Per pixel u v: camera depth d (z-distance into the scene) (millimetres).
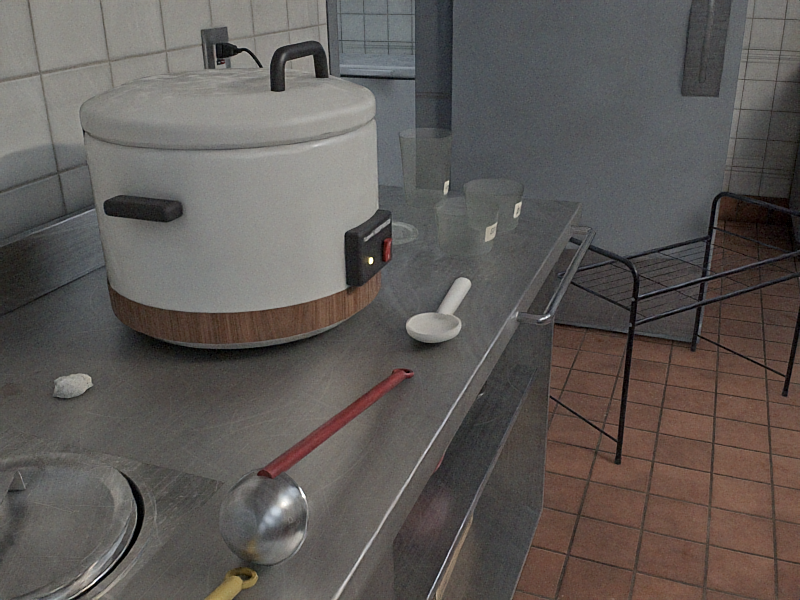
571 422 2502
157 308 976
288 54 947
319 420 864
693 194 2783
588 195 2919
